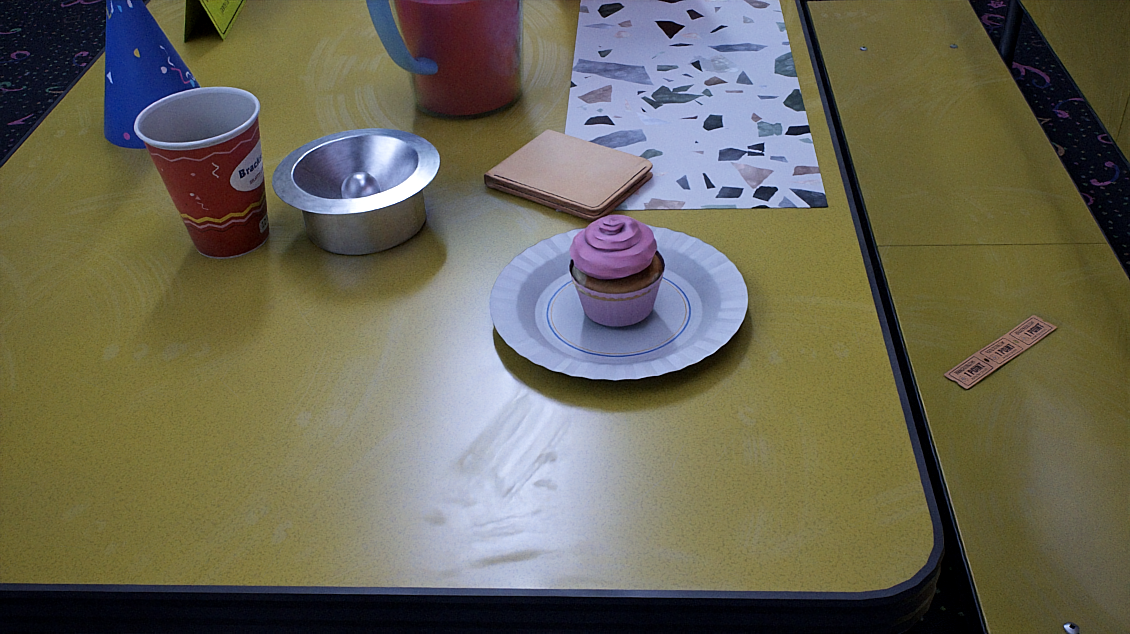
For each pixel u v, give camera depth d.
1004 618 0.911
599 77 1.079
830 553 0.607
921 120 1.572
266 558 0.625
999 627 0.904
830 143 0.957
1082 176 2.271
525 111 1.033
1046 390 1.122
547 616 0.603
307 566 0.619
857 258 0.822
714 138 0.973
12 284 0.852
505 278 0.802
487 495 0.654
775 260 0.826
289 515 0.650
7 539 0.646
